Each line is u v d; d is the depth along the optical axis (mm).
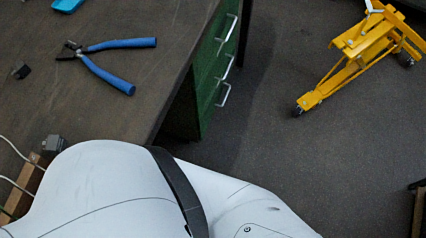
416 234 1031
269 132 1359
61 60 497
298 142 1335
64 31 533
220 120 1387
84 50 494
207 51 825
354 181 1243
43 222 79
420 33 1704
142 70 483
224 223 178
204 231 152
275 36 1632
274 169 1277
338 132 1357
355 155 1301
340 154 1305
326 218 1170
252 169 1278
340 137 1345
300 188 1236
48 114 445
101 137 427
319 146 1325
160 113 451
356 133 1354
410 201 1185
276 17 1706
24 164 403
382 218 1156
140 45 495
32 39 527
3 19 565
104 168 115
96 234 75
